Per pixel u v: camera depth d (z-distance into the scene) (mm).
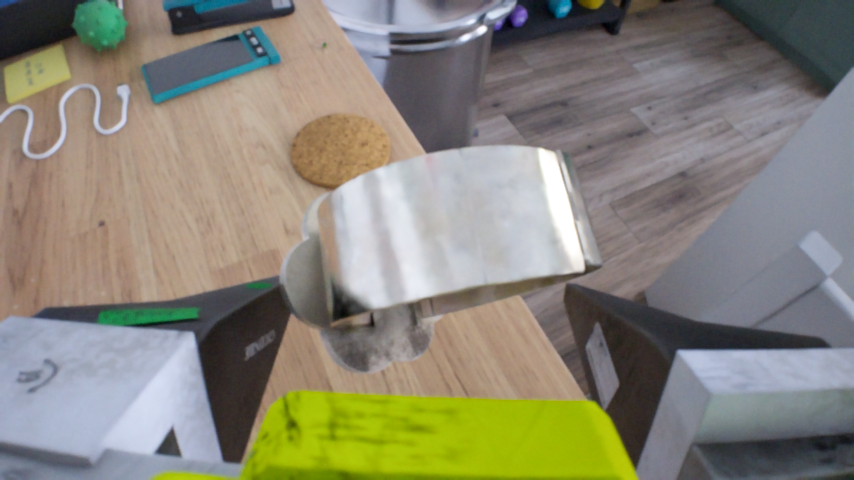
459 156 85
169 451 64
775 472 59
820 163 654
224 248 369
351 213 92
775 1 1844
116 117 445
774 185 756
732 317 311
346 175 410
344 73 497
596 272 1241
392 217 86
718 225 913
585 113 1597
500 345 338
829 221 638
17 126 434
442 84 1020
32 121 439
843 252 612
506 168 85
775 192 754
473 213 82
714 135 1589
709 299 938
